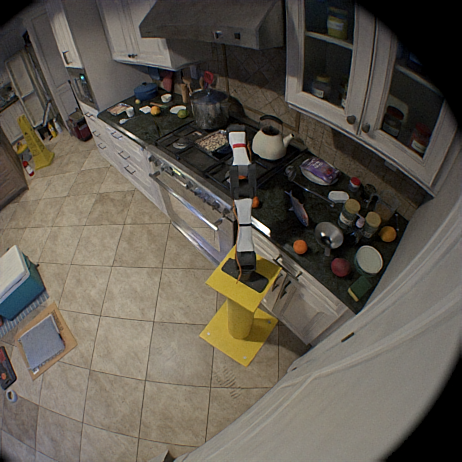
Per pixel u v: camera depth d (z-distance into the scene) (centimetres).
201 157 147.2
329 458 18.2
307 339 149.1
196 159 146.7
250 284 104.7
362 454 13.7
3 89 362.8
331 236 102.8
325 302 109.1
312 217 113.0
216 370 163.2
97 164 312.1
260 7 58.6
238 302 102.1
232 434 93.1
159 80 210.3
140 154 187.5
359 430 18.6
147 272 213.9
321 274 97.3
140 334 184.4
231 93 157.5
